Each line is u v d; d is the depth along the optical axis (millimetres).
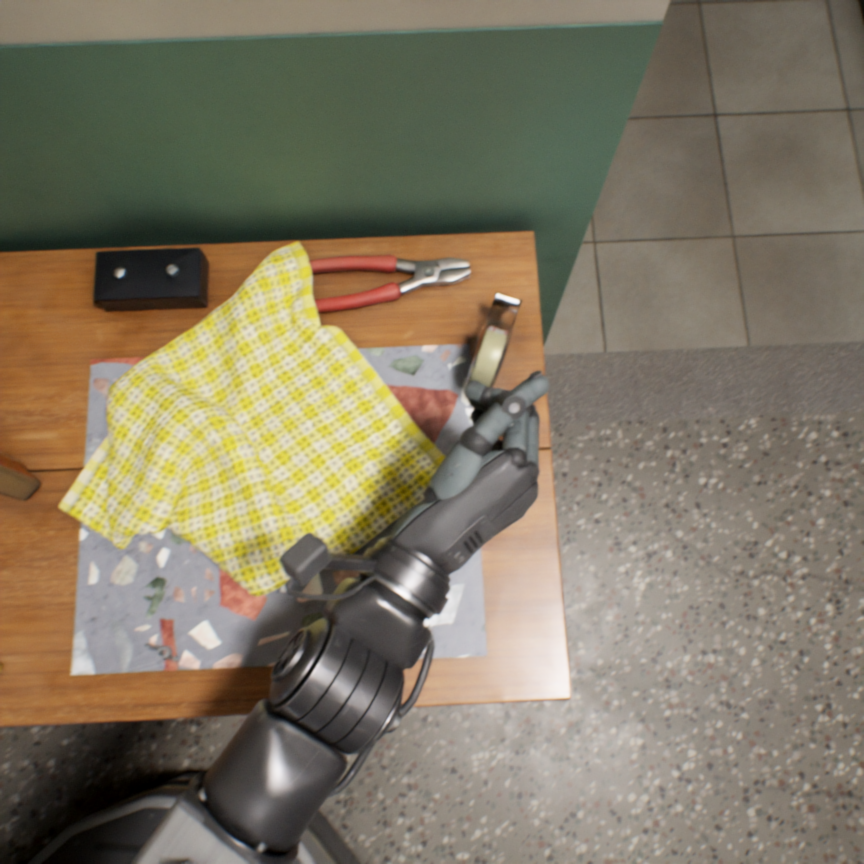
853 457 1613
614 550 1566
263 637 708
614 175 1764
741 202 1749
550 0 535
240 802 482
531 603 717
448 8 538
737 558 1563
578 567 1557
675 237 1729
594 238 1727
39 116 623
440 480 534
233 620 711
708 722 1489
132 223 784
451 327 780
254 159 691
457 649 706
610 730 1485
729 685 1505
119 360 769
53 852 1203
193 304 774
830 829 1446
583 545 1568
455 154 697
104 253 765
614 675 1509
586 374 1653
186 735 1480
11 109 613
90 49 556
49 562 724
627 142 1784
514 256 799
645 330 1677
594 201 784
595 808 1453
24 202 739
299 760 494
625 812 1451
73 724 1484
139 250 766
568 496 1591
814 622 1534
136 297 754
